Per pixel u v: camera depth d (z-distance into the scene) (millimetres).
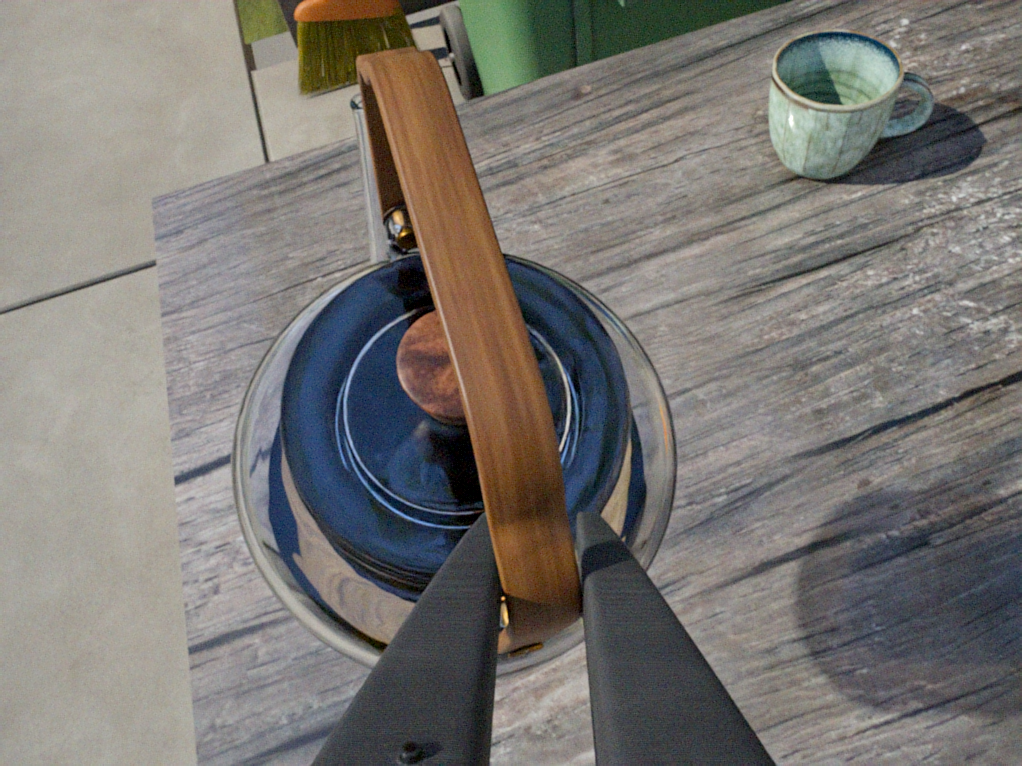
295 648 506
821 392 557
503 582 137
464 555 148
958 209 626
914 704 449
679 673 113
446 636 122
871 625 474
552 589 139
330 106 1916
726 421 554
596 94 744
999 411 535
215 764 475
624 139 709
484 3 1262
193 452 590
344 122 1880
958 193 635
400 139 145
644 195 672
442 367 188
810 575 493
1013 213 618
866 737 444
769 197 655
